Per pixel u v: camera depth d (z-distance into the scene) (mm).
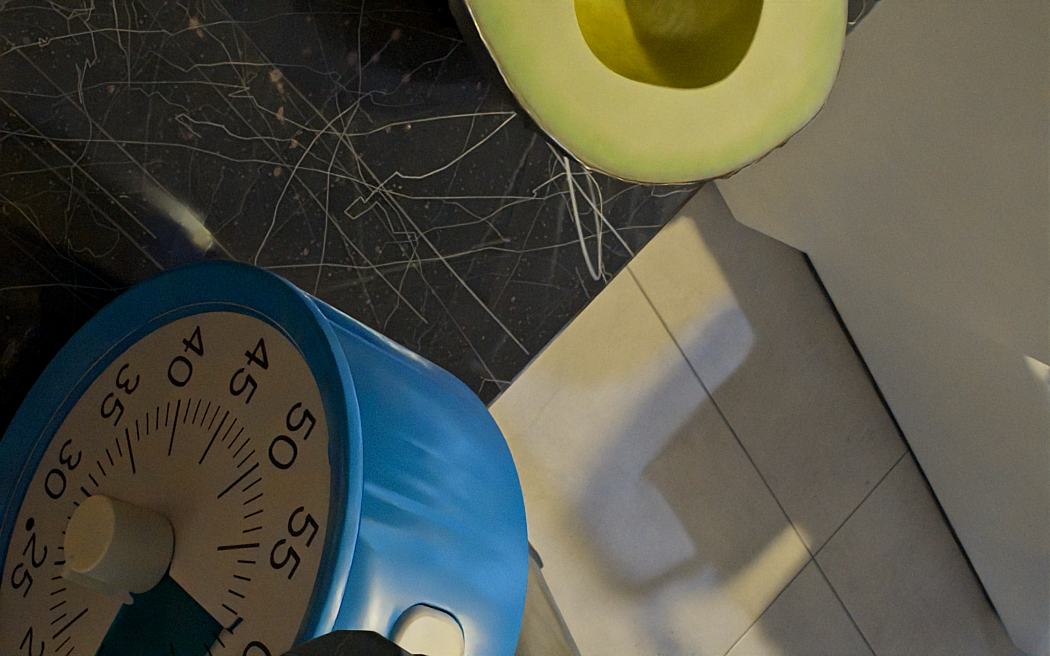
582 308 384
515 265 370
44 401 313
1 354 311
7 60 294
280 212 334
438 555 268
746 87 336
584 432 1695
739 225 1718
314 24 325
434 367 299
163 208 320
